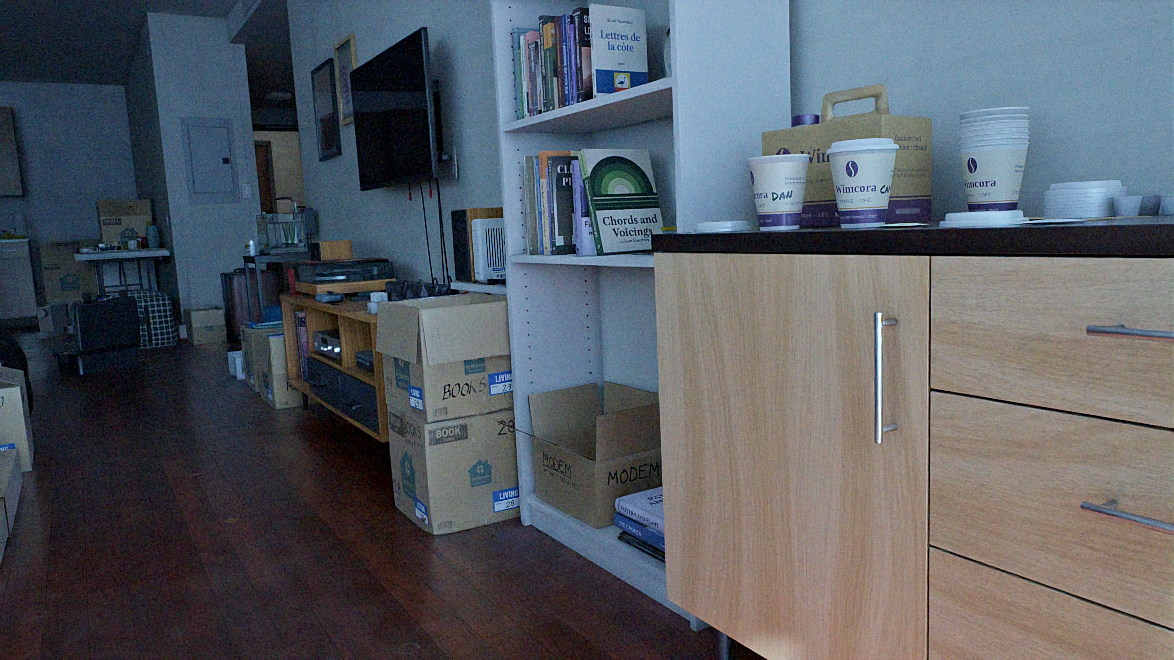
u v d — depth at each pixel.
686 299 1.325
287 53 7.257
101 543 2.248
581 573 1.906
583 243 1.887
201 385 4.616
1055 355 0.830
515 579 1.891
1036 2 1.234
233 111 6.844
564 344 2.239
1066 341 0.819
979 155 1.171
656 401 2.080
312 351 3.493
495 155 2.833
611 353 2.266
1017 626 0.897
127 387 4.668
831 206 1.327
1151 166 1.128
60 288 9.172
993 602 0.919
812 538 1.146
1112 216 1.064
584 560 1.978
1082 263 0.798
